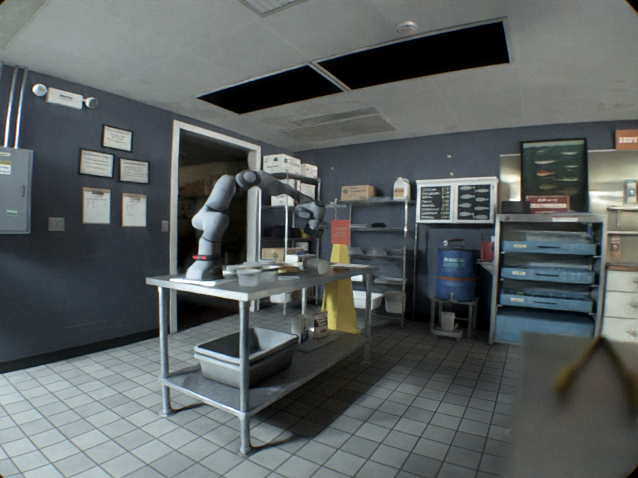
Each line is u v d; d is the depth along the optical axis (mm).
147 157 3124
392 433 1747
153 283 1806
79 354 2646
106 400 1971
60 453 1400
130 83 2602
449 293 3527
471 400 2100
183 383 1808
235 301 5038
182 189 5799
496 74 2340
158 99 2975
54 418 1698
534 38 1818
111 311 2886
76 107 2511
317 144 4582
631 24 1455
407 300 4187
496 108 3024
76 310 2634
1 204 2094
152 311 3228
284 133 4039
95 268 2764
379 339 3380
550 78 2316
